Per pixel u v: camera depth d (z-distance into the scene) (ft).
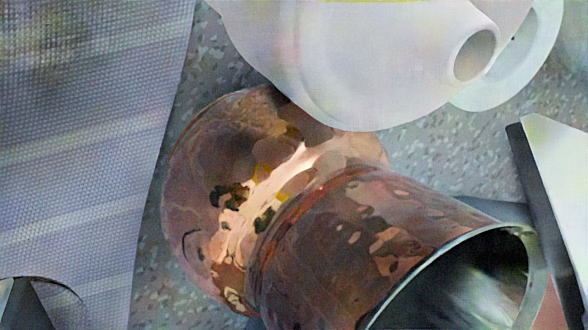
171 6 1.187
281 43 0.803
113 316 1.373
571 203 0.395
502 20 0.919
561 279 0.382
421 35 0.805
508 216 1.695
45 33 1.112
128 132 1.240
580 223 0.381
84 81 1.170
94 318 1.355
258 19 0.811
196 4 1.212
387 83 0.876
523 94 1.654
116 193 1.275
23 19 1.088
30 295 0.504
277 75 0.836
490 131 1.652
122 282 1.353
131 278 1.358
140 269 1.367
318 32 0.801
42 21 1.102
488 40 0.820
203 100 1.289
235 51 1.280
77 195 1.242
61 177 1.216
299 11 0.786
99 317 1.360
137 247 1.345
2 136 1.144
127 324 1.403
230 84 1.301
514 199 1.785
